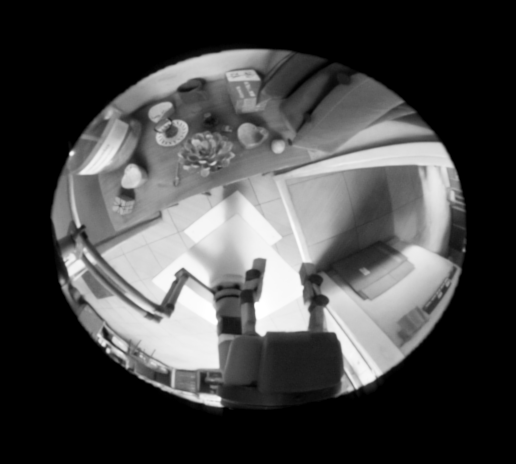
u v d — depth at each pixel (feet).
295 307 5.303
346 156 1.148
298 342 0.172
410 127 0.405
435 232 5.811
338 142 0.747
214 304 1.487
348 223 4.637
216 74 1.064
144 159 1.410
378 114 0.330
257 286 0.412
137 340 5.252
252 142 1.393
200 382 5.454
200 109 1.329
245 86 1.015
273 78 0.450
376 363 1.244
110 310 4.532
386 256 4.145
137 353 4.814
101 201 1.707
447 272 1.980
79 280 3.912
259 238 1.701
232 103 1.355
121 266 4.097
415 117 0.273
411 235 5.320
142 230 2.760
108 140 0.746
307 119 0.540
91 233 1.373
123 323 4.809
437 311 1.300
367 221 4.723
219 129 1.445
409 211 4.940
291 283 1.913
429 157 0.400
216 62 0.743
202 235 4.146
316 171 1.823
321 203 4.351
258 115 1.442
